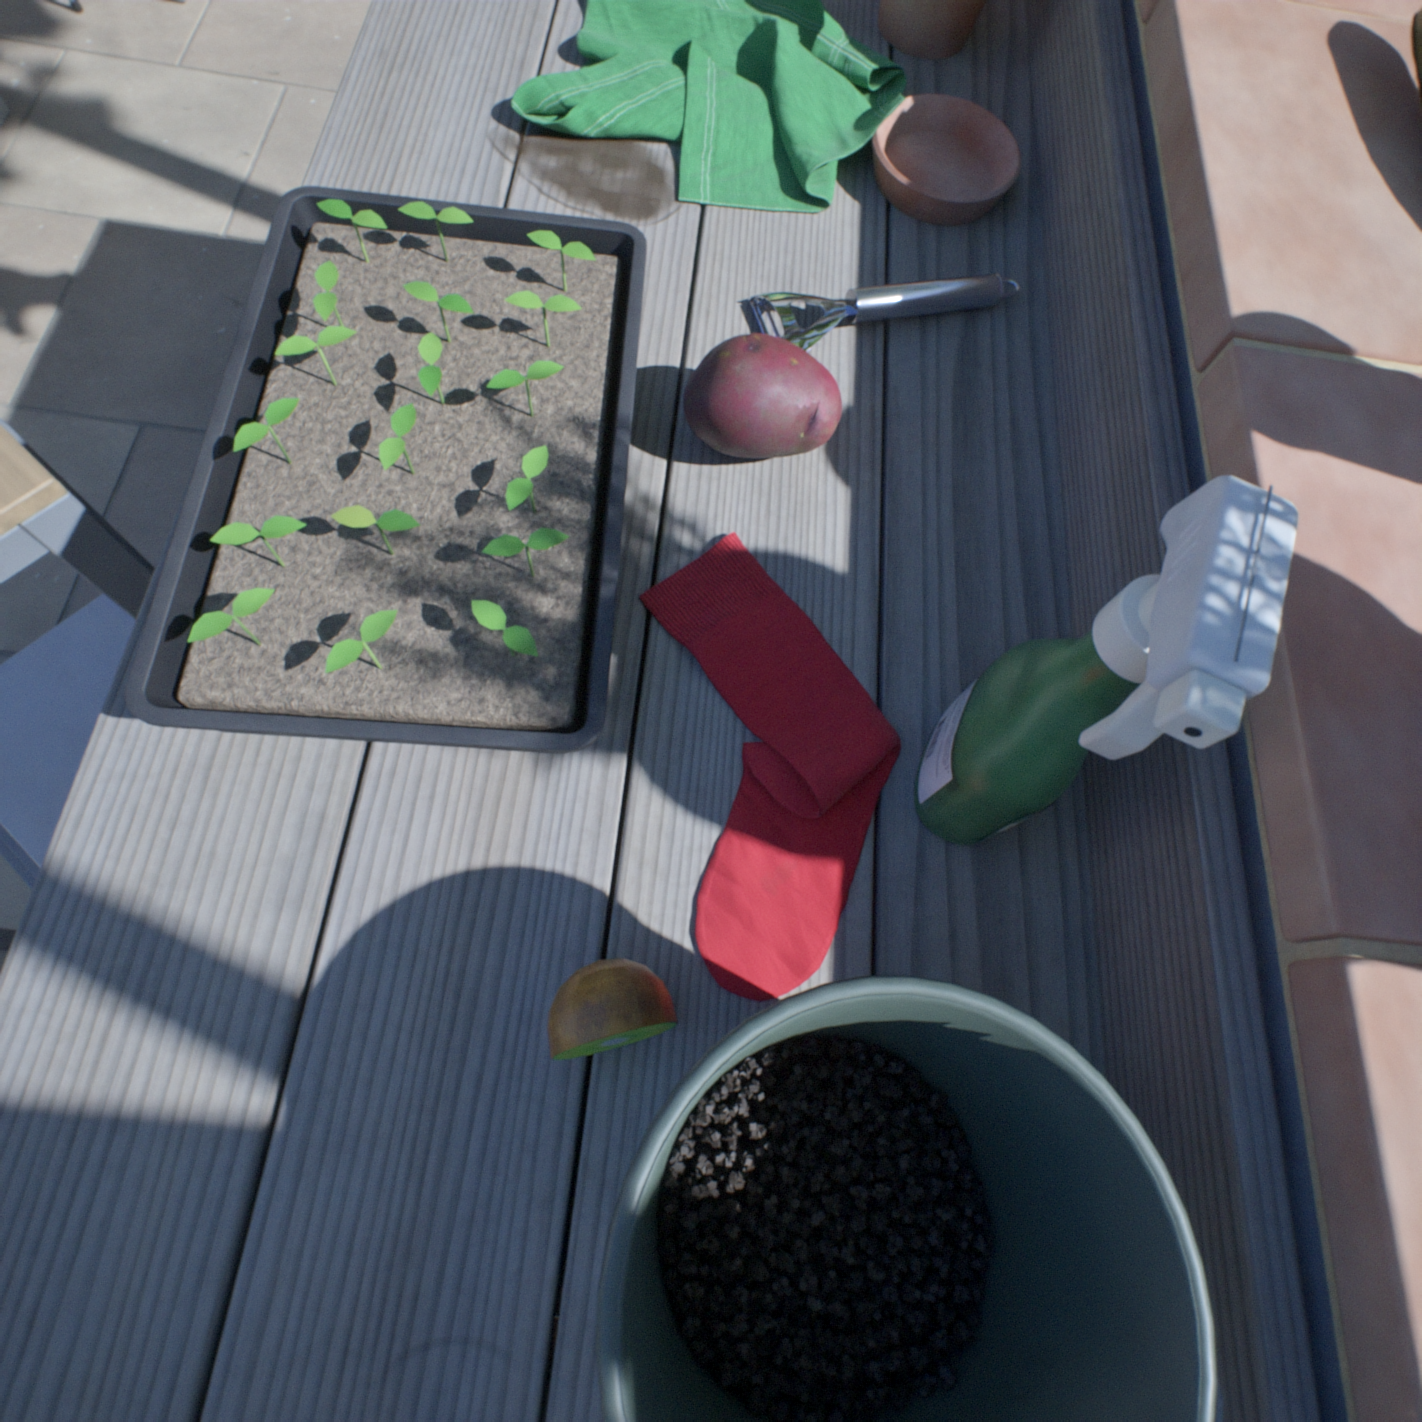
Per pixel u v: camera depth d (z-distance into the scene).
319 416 0.436
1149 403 0.432
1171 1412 0.239
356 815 0.406
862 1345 0.326
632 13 0.628
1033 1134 0.307
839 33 0.632
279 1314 0.333
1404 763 0.314
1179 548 0.260
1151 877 0.378
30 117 1.669
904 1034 0.324
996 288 0.550
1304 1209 0.312
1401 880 0.297
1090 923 0.423
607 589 0.406
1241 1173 0.304
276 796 0.404
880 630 0.481
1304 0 0.493
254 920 0.384
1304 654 0.327
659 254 0.555
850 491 0.503
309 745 0.415
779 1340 0.328
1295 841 0.311
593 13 0.629
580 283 0.486
